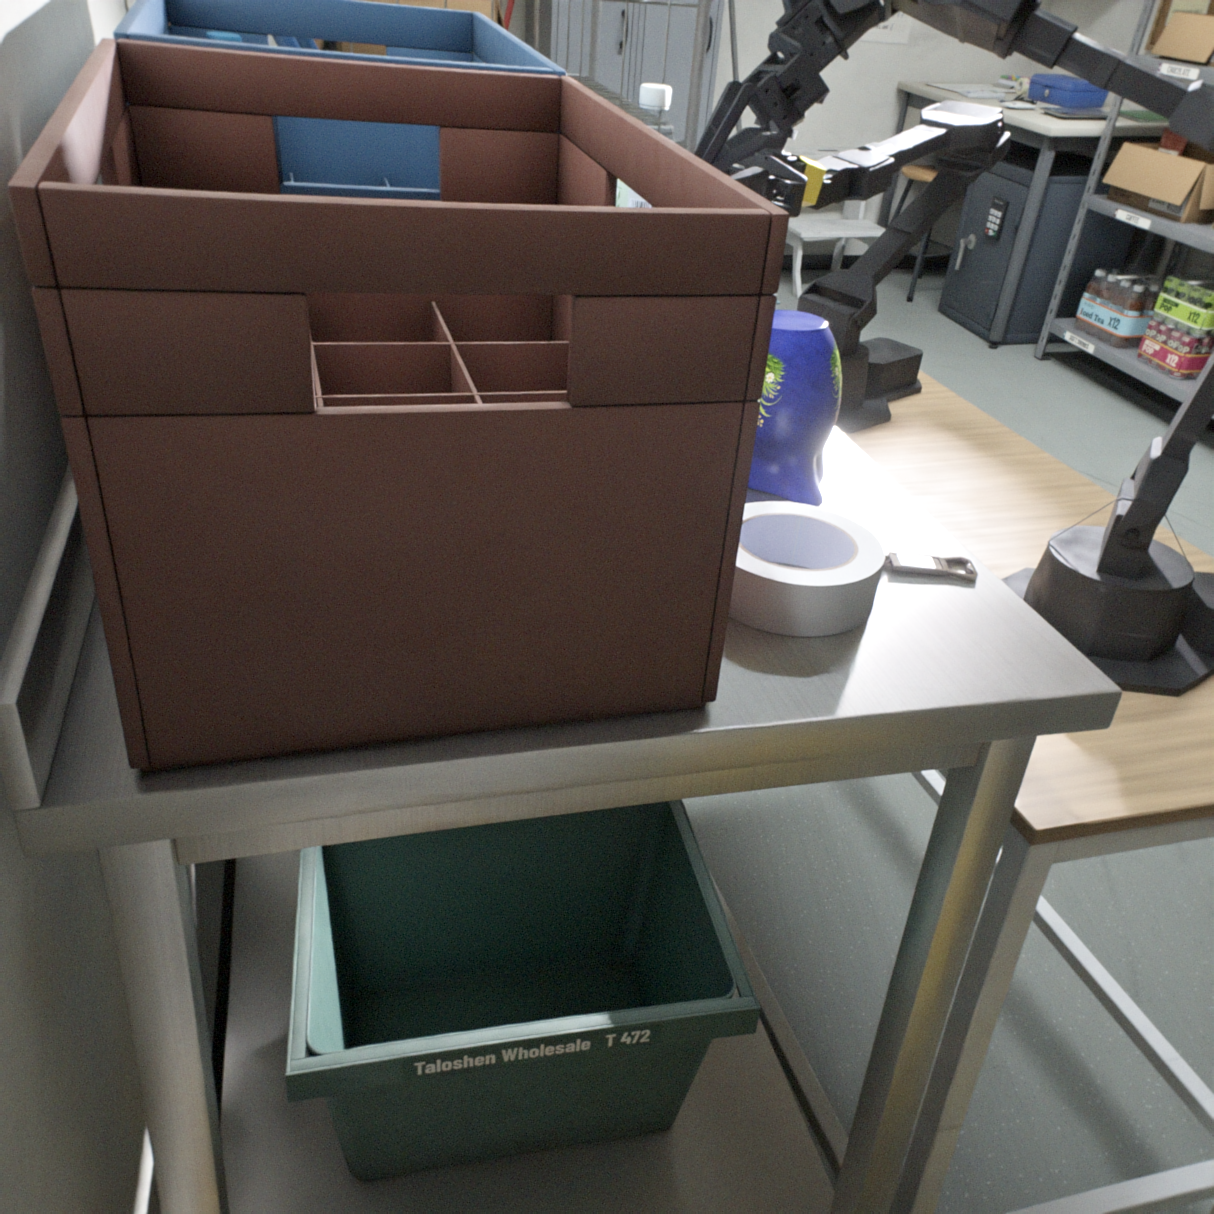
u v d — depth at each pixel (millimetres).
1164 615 1018
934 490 1355
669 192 610
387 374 778
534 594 554
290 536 503
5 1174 546
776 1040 1344
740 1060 1213
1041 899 1578
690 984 1126
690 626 592
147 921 613
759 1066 1209
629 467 532
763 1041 1235
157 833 551
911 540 832
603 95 2378
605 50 3900
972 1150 1398
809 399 849
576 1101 1063
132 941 617
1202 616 1051
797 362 839
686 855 1159
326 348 758
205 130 763
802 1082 1298
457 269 462
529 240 464
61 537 619
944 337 4272
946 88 4502
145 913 610
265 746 557
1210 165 3445
